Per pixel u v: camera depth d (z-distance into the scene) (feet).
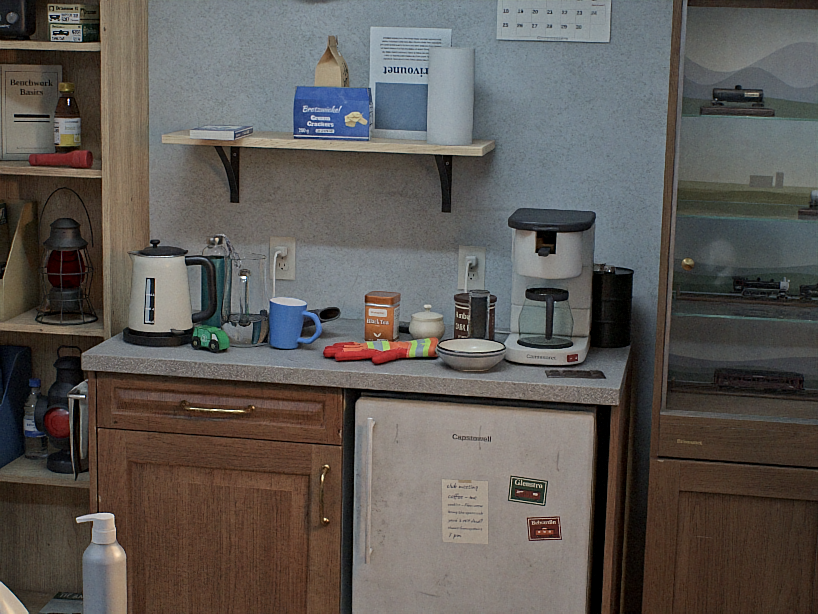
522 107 13.330
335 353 12.247
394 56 13.149
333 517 12.312
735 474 12.249
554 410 11.838
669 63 13.048
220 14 13.661
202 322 13.411
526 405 11.990
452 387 11.818
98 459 12.588
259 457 12.337
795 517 12.248
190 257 12.746
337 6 13.464
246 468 12.375
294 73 13.634
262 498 12.396
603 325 12.925
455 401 12.086
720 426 12.267
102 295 14.243
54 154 13.315
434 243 13.673
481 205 13.540
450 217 13.607
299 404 12.223
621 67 13.124
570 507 11.850
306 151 13.736
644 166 13.232
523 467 11.861
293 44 13.591
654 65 13.073
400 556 12.163
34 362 14.479
